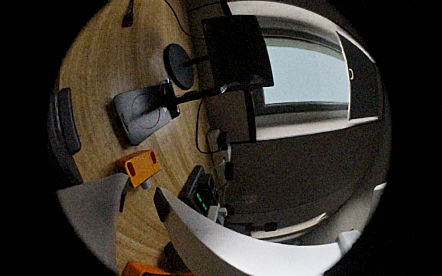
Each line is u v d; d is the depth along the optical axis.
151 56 0.112
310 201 0.523
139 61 0.092
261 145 0.403
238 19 0.118
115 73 0.062
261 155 0.422
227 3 0.172
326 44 0.239
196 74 0.297
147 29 0.083
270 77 0.167
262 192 0.520
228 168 0.378
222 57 0.157
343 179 0.385
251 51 0.149
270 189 0.502
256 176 0.475
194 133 0.255
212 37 0.141
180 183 0.169
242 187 0.523
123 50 0.061
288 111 0.517
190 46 0.254
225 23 0.125
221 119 0.389
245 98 0.344
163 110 0.132
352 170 0.334
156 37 0.110
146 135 0.101
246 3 0.178
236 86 0.179
